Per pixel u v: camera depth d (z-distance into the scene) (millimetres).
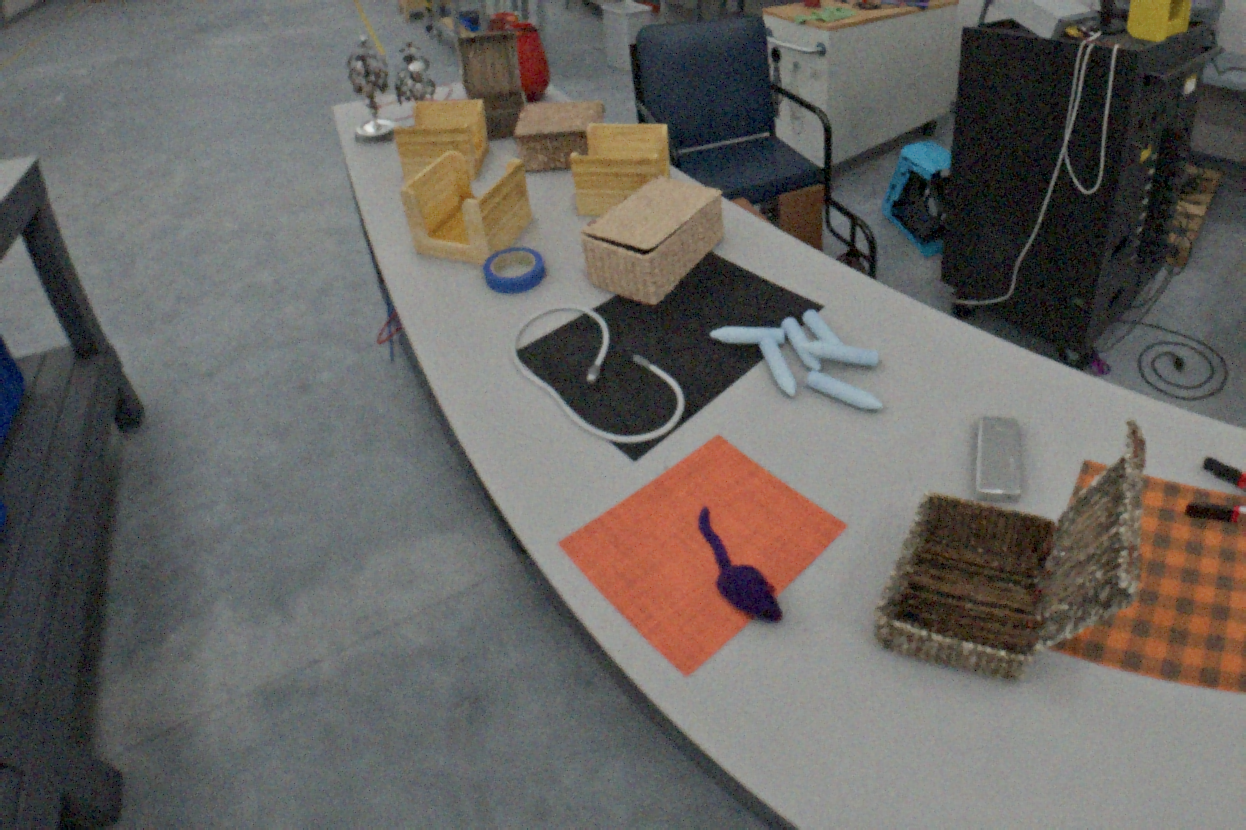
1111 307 1878
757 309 913
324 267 1600
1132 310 2234
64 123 1411
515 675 604
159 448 554
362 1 5588
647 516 499
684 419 658
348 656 446
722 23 2369
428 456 1067
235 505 587
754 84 2445
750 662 357
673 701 297
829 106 2961
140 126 1823
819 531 527
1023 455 665
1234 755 256
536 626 740
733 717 296
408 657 523
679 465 582
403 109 1385
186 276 1155
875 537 529
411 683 471
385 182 1018
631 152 1270
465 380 610
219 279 1248
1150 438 690
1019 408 750
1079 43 1705
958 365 834
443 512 925
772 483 584
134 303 884
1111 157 1663
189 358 873
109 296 822
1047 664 381
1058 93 1763
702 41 2296
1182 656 374
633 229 909
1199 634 397
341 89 3205
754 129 2440
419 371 1095
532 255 894
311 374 1122
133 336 777
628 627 361
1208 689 332
